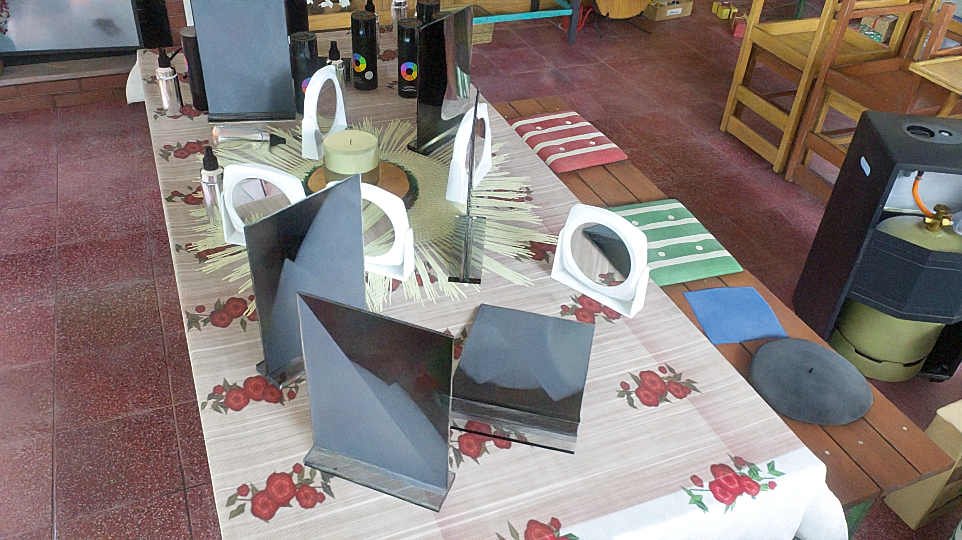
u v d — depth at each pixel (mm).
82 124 3479
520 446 1183
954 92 2599
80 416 2166
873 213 2097
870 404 1685
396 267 1506
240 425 1187
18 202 2975
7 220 2880
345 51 2342
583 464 1161
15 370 2291
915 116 2221
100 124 3491
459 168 1654
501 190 1761
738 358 1818
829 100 3121
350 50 2350
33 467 2025
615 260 1403
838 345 2424
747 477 1152
